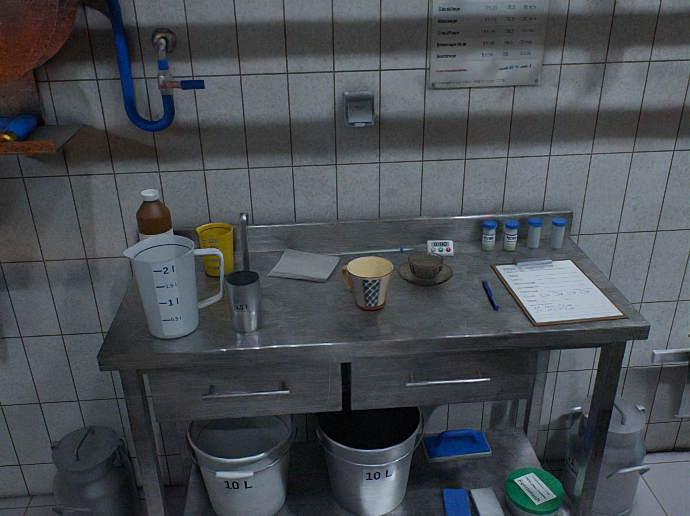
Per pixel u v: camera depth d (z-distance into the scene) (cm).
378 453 174.1
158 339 147.9
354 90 171.9
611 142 183.7
